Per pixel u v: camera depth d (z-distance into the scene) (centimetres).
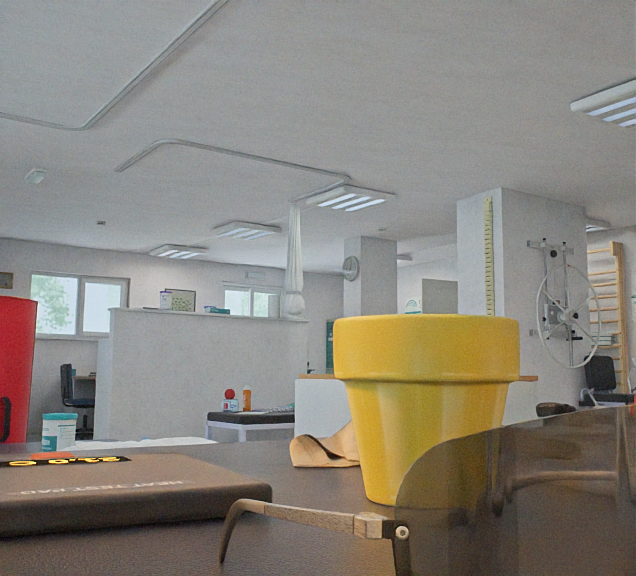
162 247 954.0
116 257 1003.1
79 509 28.8
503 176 613.4
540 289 631.3
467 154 553.9
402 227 827.0
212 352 645.5
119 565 23.9
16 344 330.6
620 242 812.7
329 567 24.1
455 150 544.4
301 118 480.0
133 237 903.7
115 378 591.7
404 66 398.0
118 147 545.3
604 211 738.0
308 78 415.3
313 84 423.8
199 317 641.6
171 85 427.3
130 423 595.2
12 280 918.6
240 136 517.4
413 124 489.3
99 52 384.4
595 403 648.7
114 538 28.0
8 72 411.1
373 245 886.9
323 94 438.7
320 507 35.7
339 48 376.9
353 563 24.7
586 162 571.4
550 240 680.6
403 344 35.0
